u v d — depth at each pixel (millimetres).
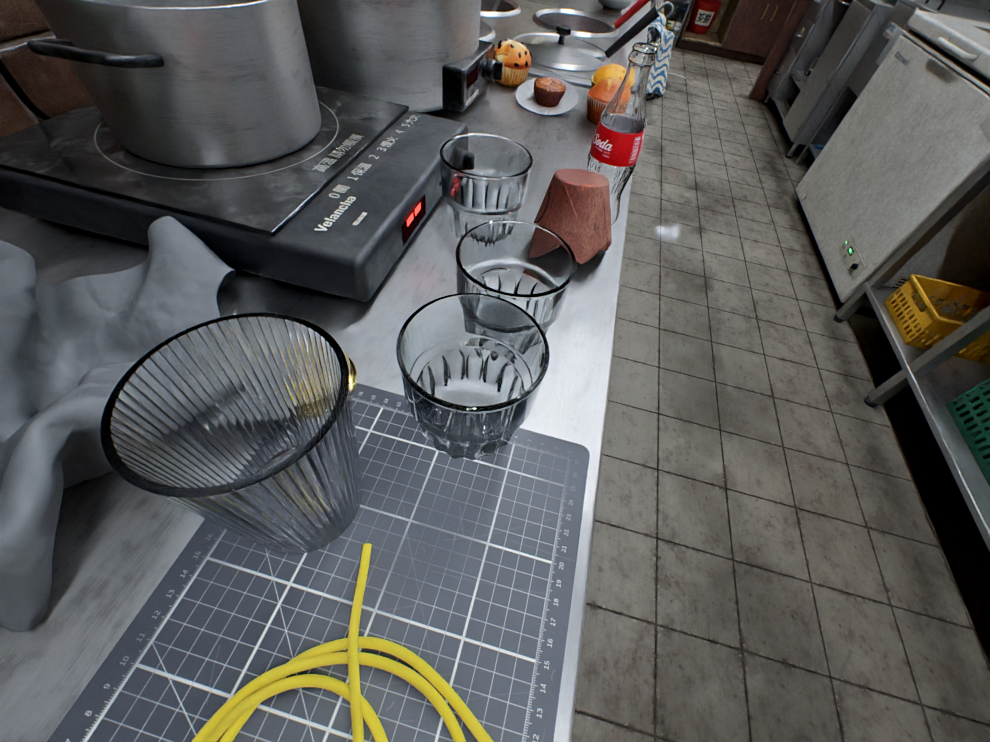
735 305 1763
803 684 944
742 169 2609
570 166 589
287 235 339
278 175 383
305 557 243
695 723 880
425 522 262
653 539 1111
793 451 1335
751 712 902
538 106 711
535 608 239
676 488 1211
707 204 2281
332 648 214
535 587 246
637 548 1092
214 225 339
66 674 203
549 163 588
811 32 2883
